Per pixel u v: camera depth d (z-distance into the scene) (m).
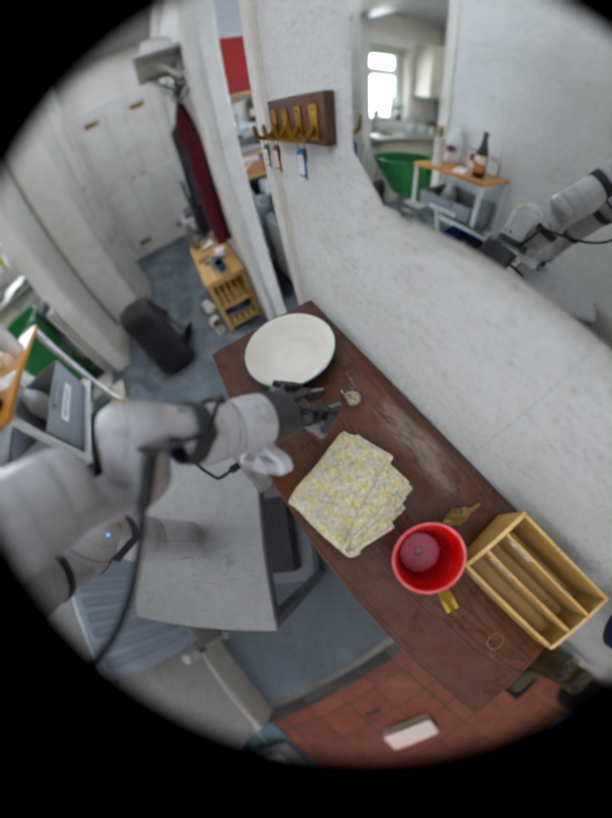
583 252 0.136
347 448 0.464
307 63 0.219
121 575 0.491
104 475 0.149
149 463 0.158
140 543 0.117
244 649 0.655
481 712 0.439
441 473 0.452
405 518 0.405
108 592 0.391
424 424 0.513
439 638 0.271
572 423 0.227
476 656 0.242
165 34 0.531
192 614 0.335
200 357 1.630
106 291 1.414
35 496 0.066
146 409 0.179
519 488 0.367
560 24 0.050
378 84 0.171
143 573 0.368
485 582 0.293
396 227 0.304
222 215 1.304
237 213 1.132
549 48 0.067
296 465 0.463
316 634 0.738
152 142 1.811
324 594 0.856
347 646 0.707
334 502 0.396
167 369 1.446
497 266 0.221
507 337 0.256
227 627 0.331
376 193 0.295
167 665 0.365
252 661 0.622
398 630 0.285
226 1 0.796
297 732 0.398
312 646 0.700
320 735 0.397
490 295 0.247
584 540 0.270
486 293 0.250
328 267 0.534
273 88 0.302
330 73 0.210
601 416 0.192
